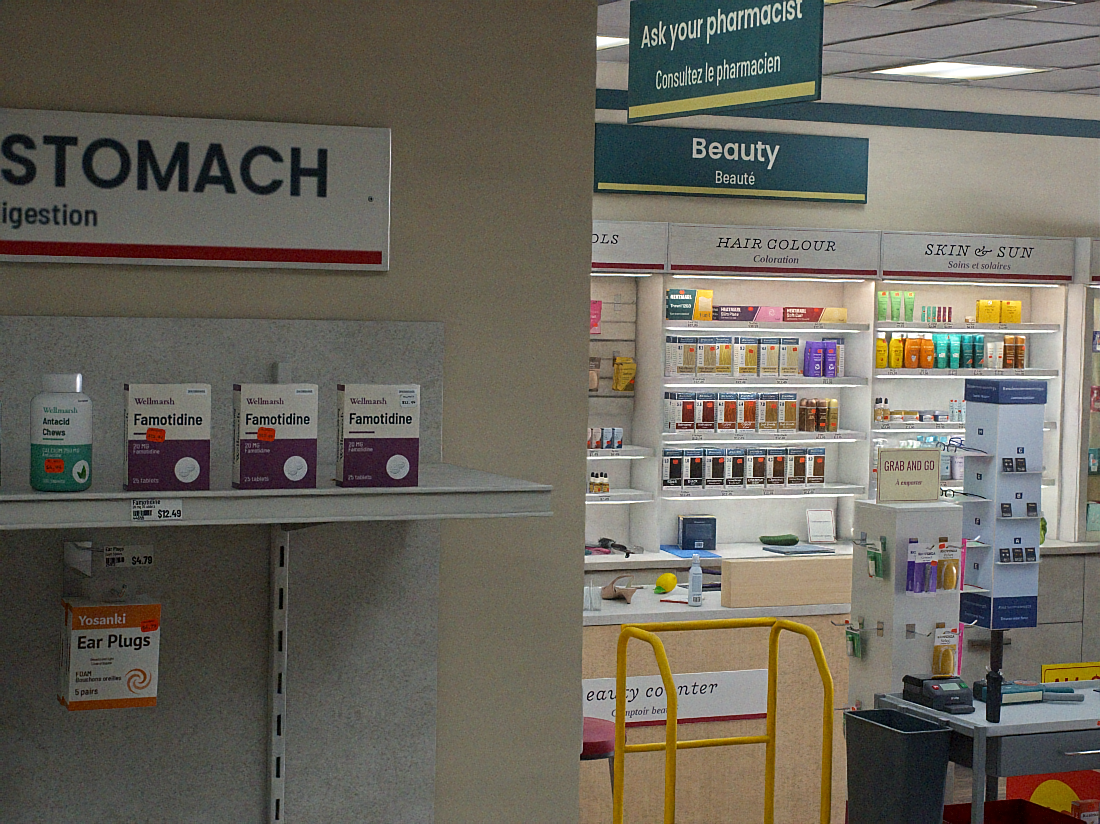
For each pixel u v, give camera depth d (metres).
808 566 7.320
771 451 9.346
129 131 2.555
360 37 2.679
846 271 9.344
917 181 9.819
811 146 9.551
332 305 2.684
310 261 2.654
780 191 9.501
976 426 8.027
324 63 2.662
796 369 9.371
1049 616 9.706
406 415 2.389
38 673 2.550
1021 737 5.426
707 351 9.192
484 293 2.765
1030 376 9.841
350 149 2.666
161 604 2.604
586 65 2.804
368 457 2.375
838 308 9.437
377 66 2.690
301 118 2.654
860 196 9.667
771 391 9.551
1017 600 7.991
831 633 7.364
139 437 2.272
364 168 2.675
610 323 9.193
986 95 9.943
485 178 2.756
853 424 9.602
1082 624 9.786
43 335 2.530
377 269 2.690
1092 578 9.790
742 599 7.224
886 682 6.012
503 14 2.753
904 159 9.784
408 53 2.705
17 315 2.517
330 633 2.693
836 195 9.616
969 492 8.066
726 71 4.084
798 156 9.527
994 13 7.097
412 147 2.714
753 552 9.199
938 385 9.903
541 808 2.838
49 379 2.249
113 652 2.398
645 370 9.173
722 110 4.099
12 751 2.542
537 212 2.788
